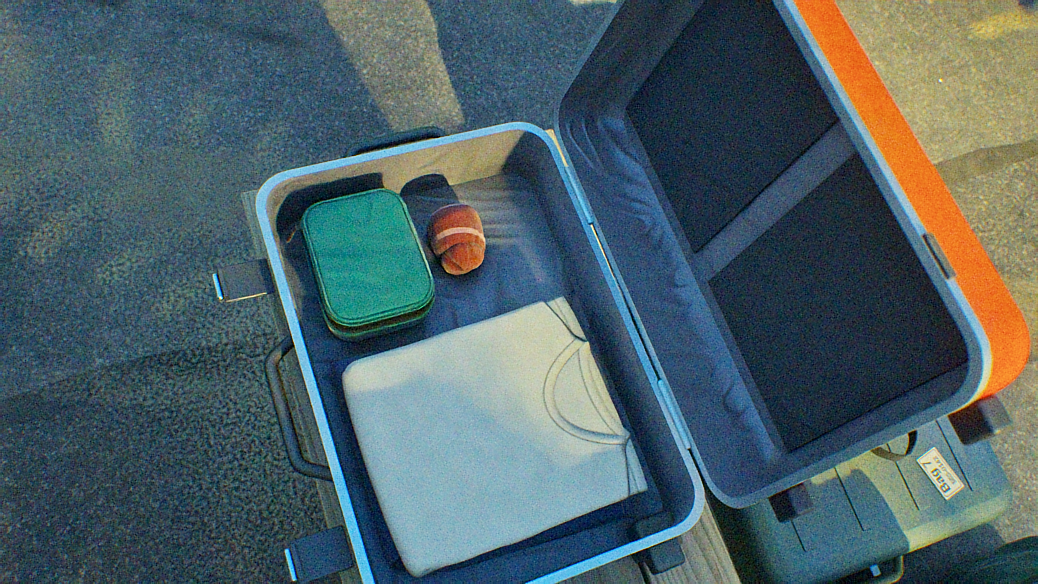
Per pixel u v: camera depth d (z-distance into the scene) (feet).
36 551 4.305
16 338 4.703
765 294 3.011
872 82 2.439
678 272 3.360
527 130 3.533
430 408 3.140
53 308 4.803
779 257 2.929
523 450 3.145
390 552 2.974
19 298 4.793
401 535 2.925
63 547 4.333
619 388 3.451
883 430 2.370
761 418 3.139
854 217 2.644
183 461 4.596
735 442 3.141
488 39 6.084
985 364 2.097
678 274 3.358
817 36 2.435
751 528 4.102
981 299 2.180
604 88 3.493
